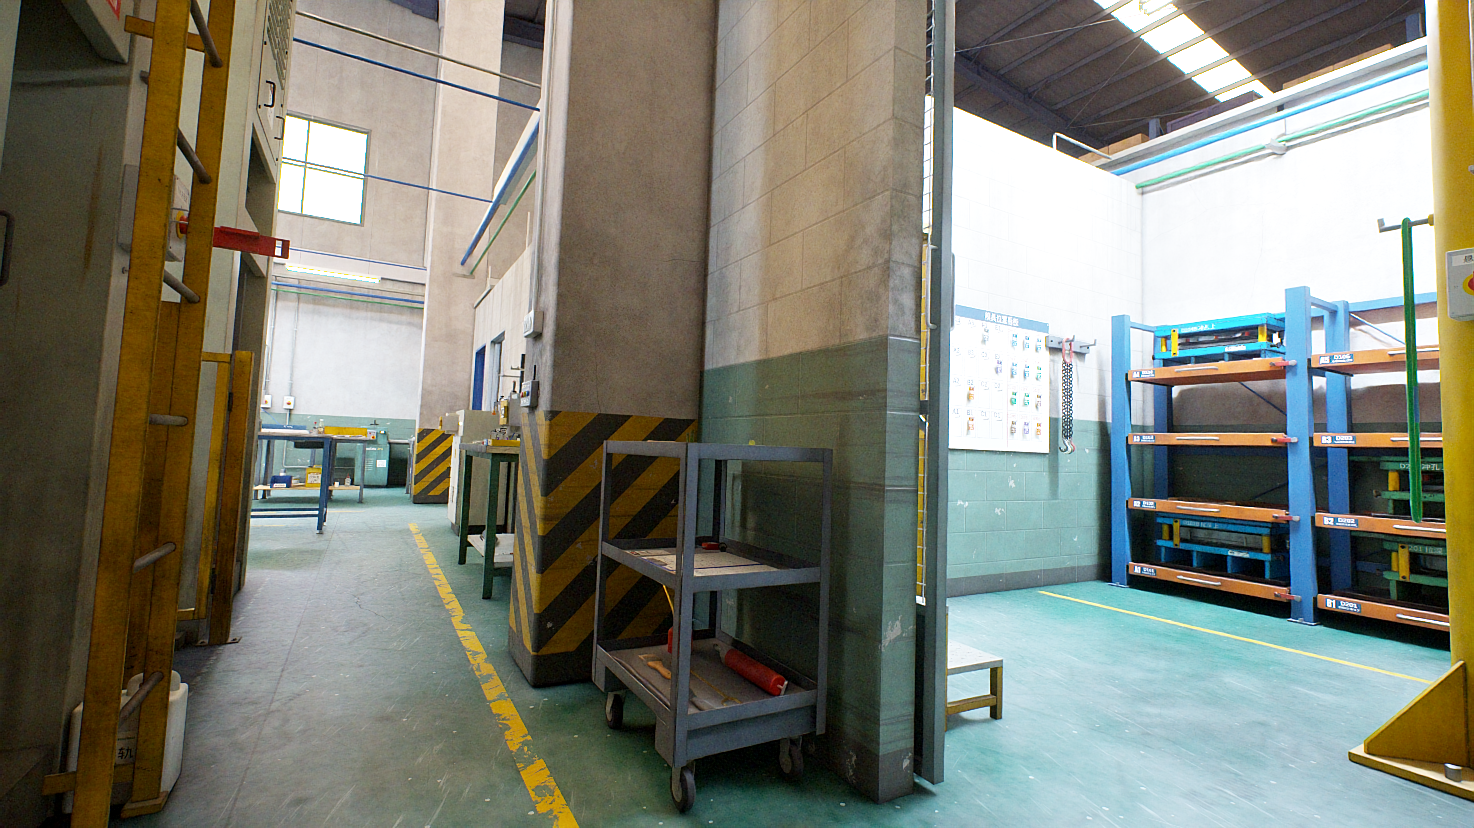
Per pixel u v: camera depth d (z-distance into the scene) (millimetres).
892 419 1690
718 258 2580
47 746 1430
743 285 2388
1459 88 1969
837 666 1783
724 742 1577
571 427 2381
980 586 4163
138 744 1473
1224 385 4724
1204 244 4901
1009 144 4497
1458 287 1870
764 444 2188
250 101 2854
